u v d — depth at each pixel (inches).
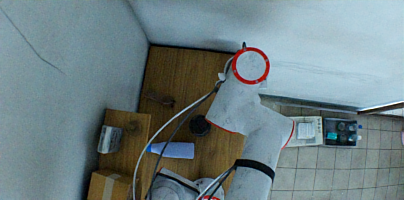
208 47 36.32
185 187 25.54
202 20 27.56
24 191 10.06
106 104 22.75
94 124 20.25
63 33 13.27
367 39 23.69
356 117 68.38
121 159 21.36
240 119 17.43
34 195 11.02
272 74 45.87
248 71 16.98
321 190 63.76
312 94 57.84
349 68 34.71
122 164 21.27
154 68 36.16
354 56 29.58
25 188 10.19
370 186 63.50
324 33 25.28
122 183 17.76
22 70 9.81
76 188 16.88
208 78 35.91
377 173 64.36
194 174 33.11
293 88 54.58
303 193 63.69
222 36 31.53
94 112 20.04
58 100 13.90
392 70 30.71
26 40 9.72
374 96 49.18
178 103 35.13
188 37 33.30
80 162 17.70
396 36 20.64
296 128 63.37
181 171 33.18
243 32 29.35
